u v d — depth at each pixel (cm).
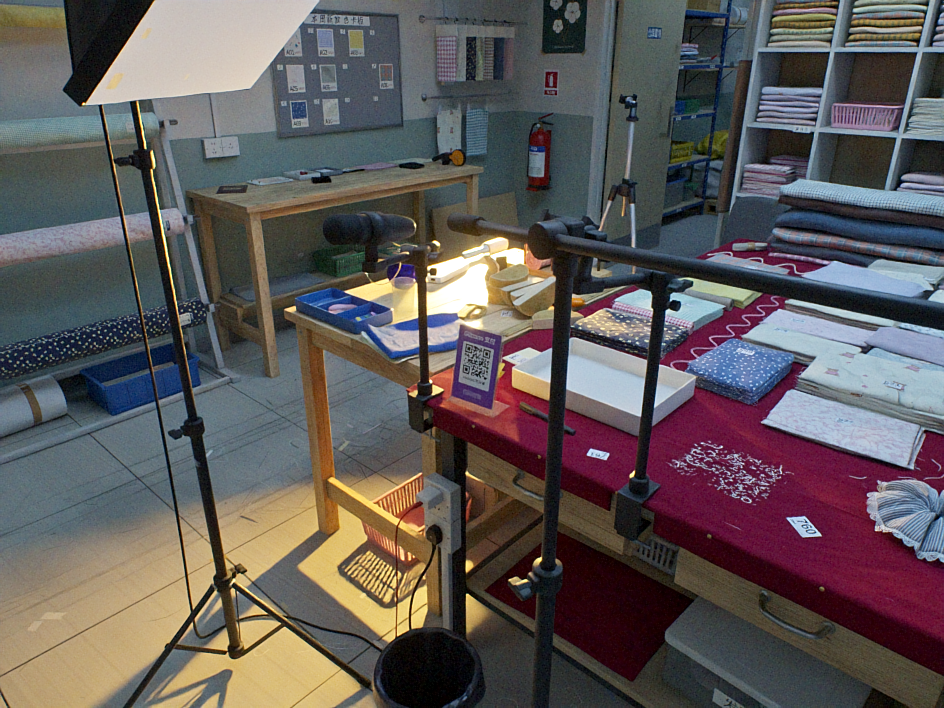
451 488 148.7
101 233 268.8
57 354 261.5
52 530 216.7
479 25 427.4
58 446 262.7
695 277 51.8
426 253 127.6
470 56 407.1
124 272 306.1
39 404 271.7
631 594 162.2
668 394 140.4
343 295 191.5
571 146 452.7
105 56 89.9
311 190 317.5
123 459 254.6
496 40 422.3
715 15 562.3
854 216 217.0
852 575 92.3
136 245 306.8
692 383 138.1
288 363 333.9
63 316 292.0
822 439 122.9
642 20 434.3
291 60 337.5
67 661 170.2
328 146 368.4
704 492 109.7
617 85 431.8
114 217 276.3
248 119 330.3
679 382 142.0
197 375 308.4
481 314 183.6
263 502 230.8
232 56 119.4
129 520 221.5
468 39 404.3
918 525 96.5
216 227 333.0
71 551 207.6
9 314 276.6
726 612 140.1
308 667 169.1
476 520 189.5
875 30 296.2
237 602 174.1
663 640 149.5
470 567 202.1
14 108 259.2
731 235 327.2
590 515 128.3
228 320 333.4
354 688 163.5
